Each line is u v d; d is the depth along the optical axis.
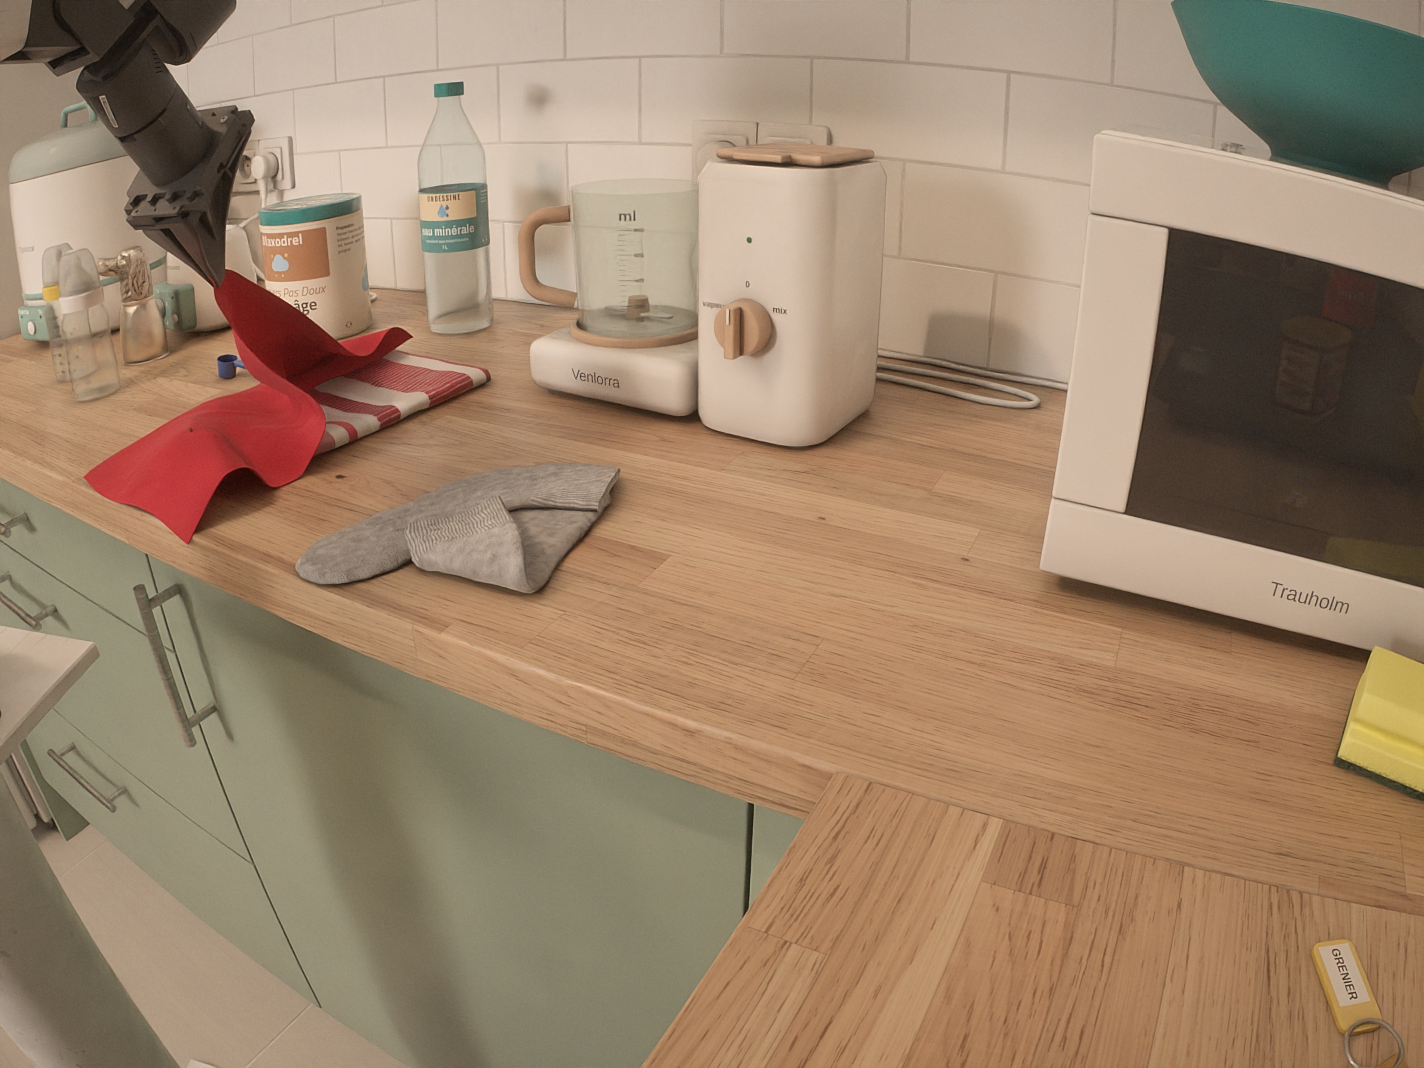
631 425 0.785
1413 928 0.296
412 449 0.742
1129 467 0.493
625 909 0.607
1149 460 0.494
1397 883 0.321
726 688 0.472
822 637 0.512
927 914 0.340
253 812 0.855
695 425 0.785
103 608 0.861
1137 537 0.507
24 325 1.095
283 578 0.568
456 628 0.516
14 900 0.475
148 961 1.236
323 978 0.987
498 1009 0.779
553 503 0.628
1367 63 0.393
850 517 0.639
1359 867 0.334
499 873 0.663
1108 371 0.478
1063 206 0.825
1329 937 0.303
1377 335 0.401
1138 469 0.499
